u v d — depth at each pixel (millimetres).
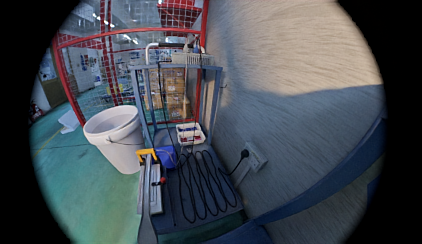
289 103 252
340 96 121
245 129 474
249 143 420
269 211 297
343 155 121
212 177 560
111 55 1101
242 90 456
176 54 442
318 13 95
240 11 325
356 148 83
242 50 397
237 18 360
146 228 177
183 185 498
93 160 608
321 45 126
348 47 76
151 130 1092
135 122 516
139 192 262
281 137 292
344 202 97
